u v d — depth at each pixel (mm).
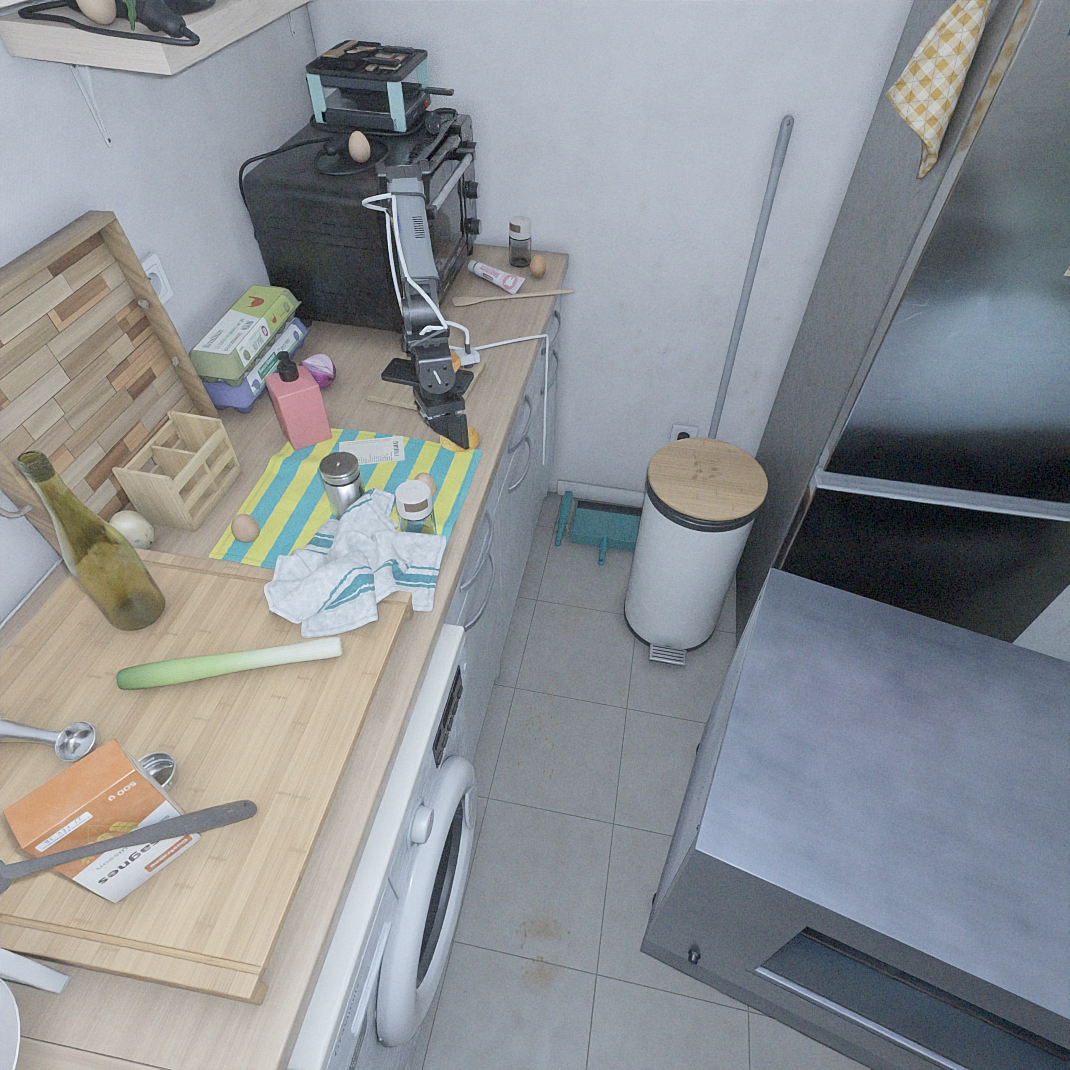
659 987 1533
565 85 1613
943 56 1019
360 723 894
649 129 1645
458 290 1751
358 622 980
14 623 1049
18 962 674
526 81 1622
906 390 1277
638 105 1614
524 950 1573
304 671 942
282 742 873
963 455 1356
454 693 1152
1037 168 996
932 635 1261
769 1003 1368
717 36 1496
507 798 1801
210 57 1312
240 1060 705
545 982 1534
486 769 1852
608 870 1689
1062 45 899
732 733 1122
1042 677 1207
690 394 2152
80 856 643
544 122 1676
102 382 1129
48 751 862
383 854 901
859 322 1365
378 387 1447
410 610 1051
